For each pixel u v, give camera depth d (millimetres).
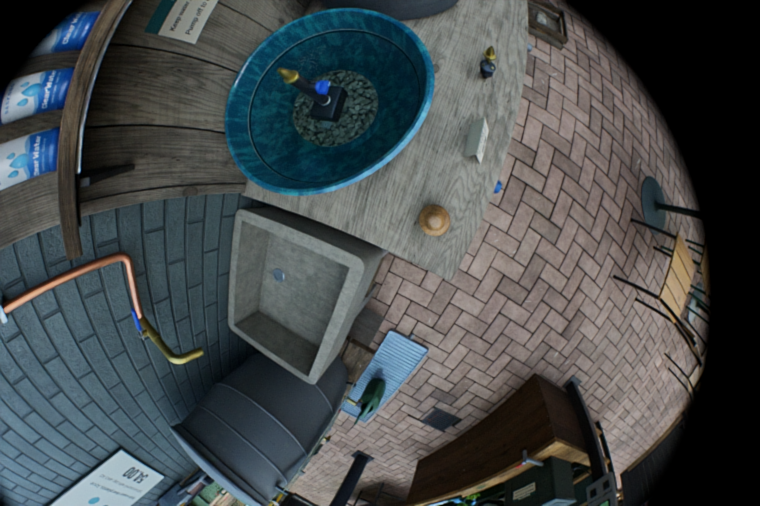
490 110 252
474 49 180
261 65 302
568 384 852
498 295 1018
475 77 225
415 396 1544
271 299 930
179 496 860
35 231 134
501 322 1054
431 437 1629
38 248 157
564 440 514
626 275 443
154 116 248
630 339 458
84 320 313
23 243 118
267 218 591
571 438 517
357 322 1303
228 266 750
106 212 286
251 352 1233
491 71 173
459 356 1264
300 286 830
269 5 185
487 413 1282
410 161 388
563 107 357
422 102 216
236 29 209
